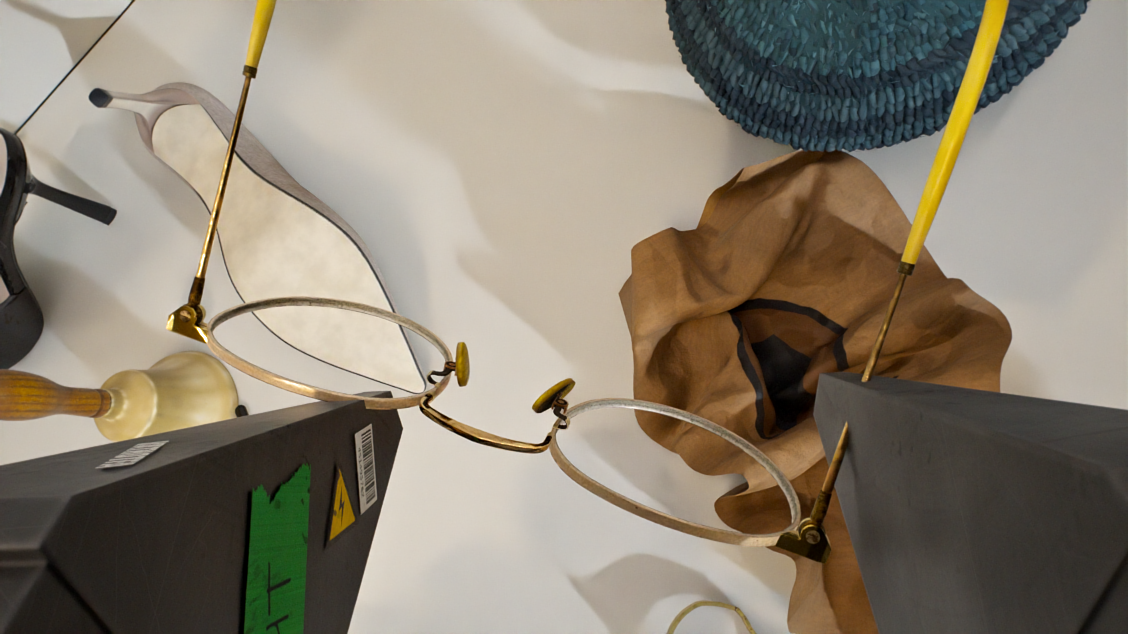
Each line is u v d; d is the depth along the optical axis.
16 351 0.555
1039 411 0.088
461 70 0.524
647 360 0.413
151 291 0.553
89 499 0.070
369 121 0.535
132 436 0.471
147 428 0.472
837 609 0.400
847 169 0.415
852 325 0.404
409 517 0.474
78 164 0.591
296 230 0.445
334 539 0.123
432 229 0.507
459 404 0.480
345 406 0.131
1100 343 0.400
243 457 0.097
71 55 0.603
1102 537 0.060
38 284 0.579
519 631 0.445
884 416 0.110
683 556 0.430
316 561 0.117
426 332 0.176
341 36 0.554
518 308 0.482
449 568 0.462
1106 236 0.409
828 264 0.422
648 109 0.485
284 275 0.449
